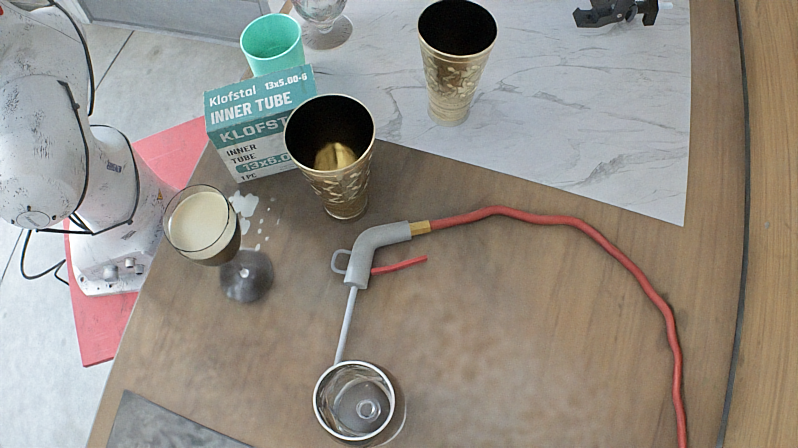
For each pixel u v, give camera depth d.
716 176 0.679
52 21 0.443
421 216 0.652
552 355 0.590
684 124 0.708
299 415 0.562
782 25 0.632
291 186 0.664
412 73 0.729
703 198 0.666
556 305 0.612
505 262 0.631
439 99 0.641
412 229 0.625
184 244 0.471
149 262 0.710
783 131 0.599
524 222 0.650
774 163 0.611
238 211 0.650
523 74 0.731
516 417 0.564
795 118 0.570
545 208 0.657
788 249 0.532
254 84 0.571
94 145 0.487
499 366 0.586
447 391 0.575
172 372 0.575
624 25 0.775
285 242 0.637
